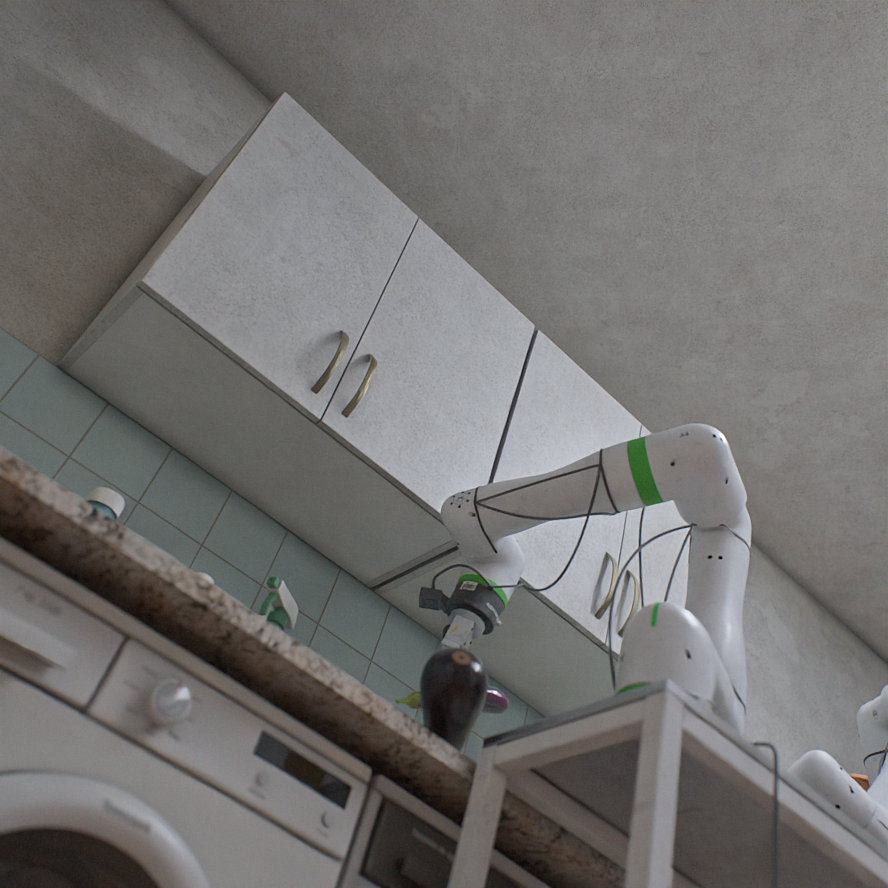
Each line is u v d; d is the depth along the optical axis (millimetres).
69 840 1054
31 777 1048
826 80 2335
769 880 1472
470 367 2261
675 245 2721
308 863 1250
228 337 1819
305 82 2646
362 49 2543
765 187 2547
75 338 2012
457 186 2752
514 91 2522
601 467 1769
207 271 1850
